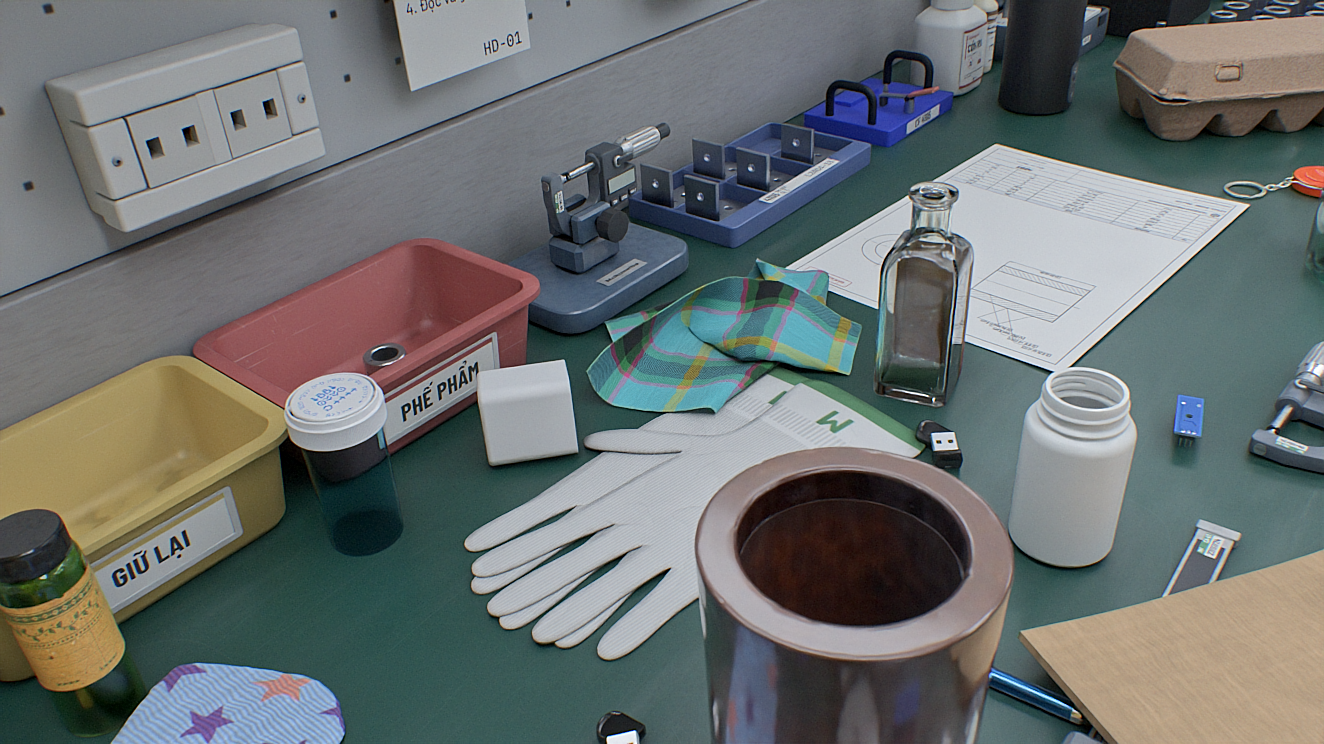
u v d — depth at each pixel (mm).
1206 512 532
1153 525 527
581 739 440
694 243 813
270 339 637
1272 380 623
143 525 492
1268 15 1116
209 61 536
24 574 407
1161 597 473
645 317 709
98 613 435
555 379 578
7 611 415
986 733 431
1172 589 484
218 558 535
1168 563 505
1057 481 479
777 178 889
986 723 435
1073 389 496
